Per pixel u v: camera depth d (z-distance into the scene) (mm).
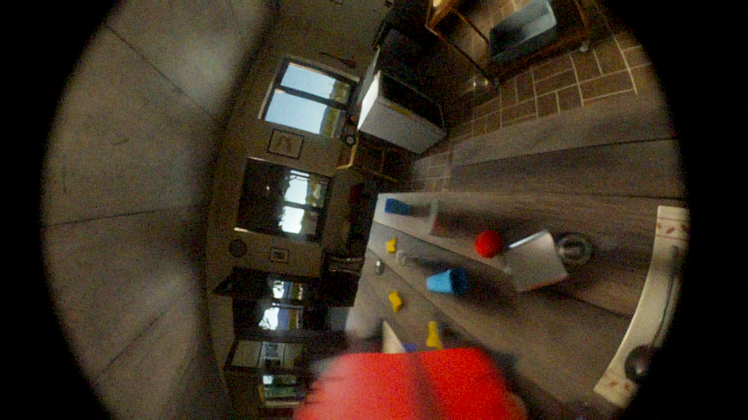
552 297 172
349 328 2856
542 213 218
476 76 1111
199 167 1530
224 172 1956
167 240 1150
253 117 2003
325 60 2254
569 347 120
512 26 589
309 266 2584
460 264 379
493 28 679
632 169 145
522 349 185
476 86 1116
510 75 800
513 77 780
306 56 2132
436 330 124
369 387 58
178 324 1233
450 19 1437
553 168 360
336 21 1939
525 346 183
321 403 51
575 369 98
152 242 944
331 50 2255
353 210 2570
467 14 1139
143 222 829
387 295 667
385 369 71
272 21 1691
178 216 1299
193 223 1596
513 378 51
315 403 51
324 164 2499
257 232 2326
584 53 320
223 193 1983
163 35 461
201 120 1317
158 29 399
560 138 333
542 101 616
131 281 684
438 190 1478
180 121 1022
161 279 1049
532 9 409
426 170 1701
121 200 596
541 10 379
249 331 2394
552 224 199
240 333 2262
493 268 294
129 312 613
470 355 67
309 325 5260
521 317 210
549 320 164
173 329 1129
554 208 198
